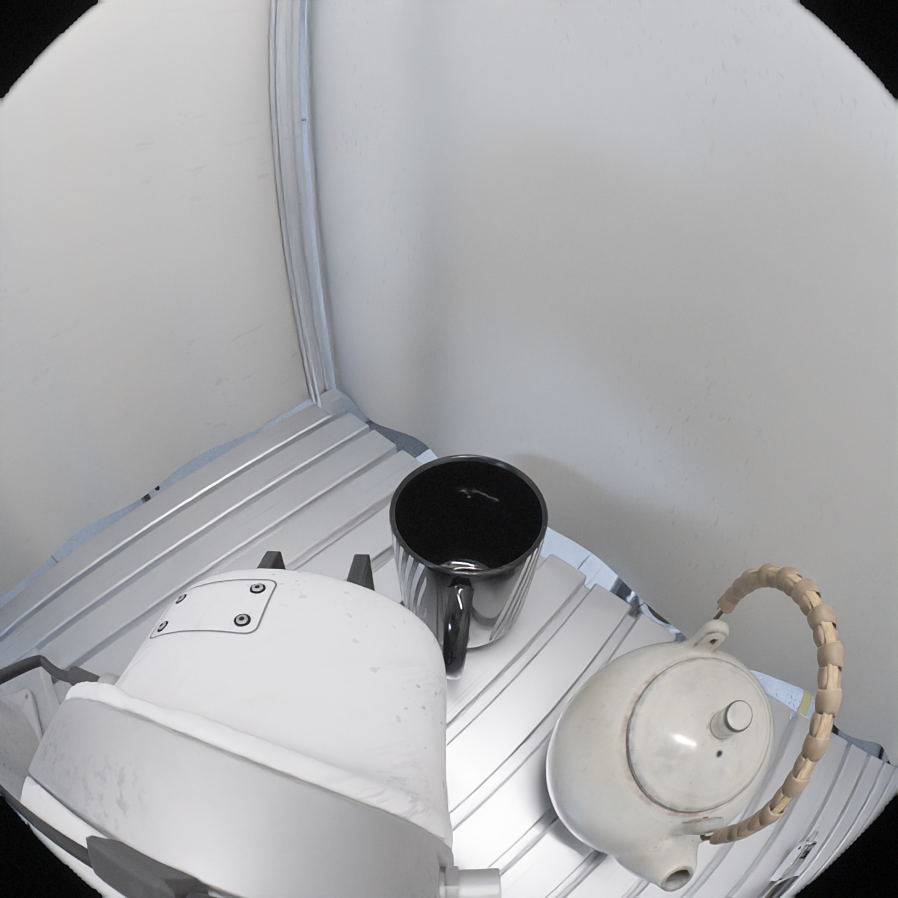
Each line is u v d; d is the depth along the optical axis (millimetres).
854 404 126
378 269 333
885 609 143
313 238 1281
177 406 366
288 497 370
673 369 207
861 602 156
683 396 208
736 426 184
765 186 120
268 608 76
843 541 151
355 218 313
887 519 129
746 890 90
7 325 192
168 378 346
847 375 125
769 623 206
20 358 215
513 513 267
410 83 215
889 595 139
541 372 274
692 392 202
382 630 81
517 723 231
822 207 101
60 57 74
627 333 219
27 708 155
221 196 288
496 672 258
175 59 177
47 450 268
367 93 237
